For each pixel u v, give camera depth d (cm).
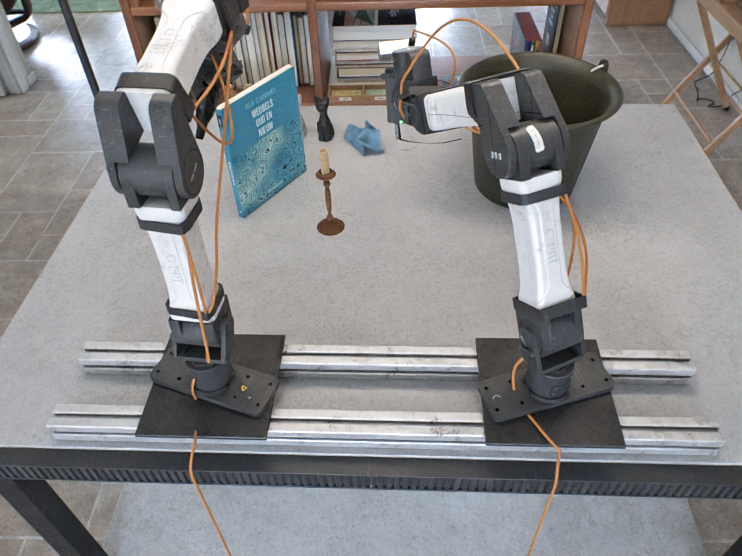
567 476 88.3
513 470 89.3
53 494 117.3
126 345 102.9
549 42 209.2
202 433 89.7
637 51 379.2
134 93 66.8
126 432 92.3
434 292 115.1
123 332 110.4
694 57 369.1
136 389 101.3
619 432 87.6
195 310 83.7
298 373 101.0
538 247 79.9
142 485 157.4
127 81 67.5
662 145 148.1
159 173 69.1
